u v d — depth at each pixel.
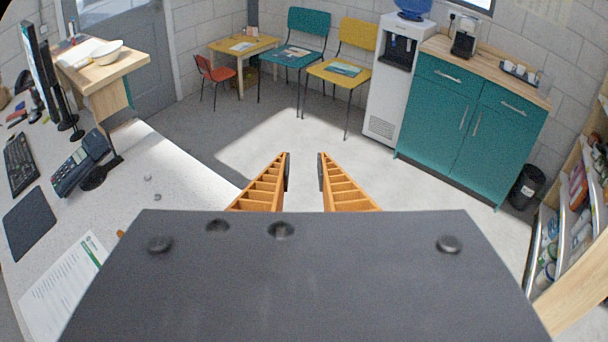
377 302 0.051
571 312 1.042
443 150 1.958
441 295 0.052
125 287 0.050
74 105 1.010
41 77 0.565
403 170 2.207
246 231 0.070
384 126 2.289
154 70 2.366
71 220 0.612
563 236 1.224
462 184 2.053
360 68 2.321
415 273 0.058
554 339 1.231
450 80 1.661
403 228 0.072
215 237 0.068
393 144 2.329
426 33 1.749
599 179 1.050
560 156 1.779
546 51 1.479
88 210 0.641
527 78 1.543
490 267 0.057
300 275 0.058
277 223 0.071
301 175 2.113
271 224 0.071
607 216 0.899
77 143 0.828
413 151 2.117
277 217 0.076
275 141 2.360
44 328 0.401
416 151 2.101
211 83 3.015
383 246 0.066
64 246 0.556
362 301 0.052
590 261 0.878
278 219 0.075
